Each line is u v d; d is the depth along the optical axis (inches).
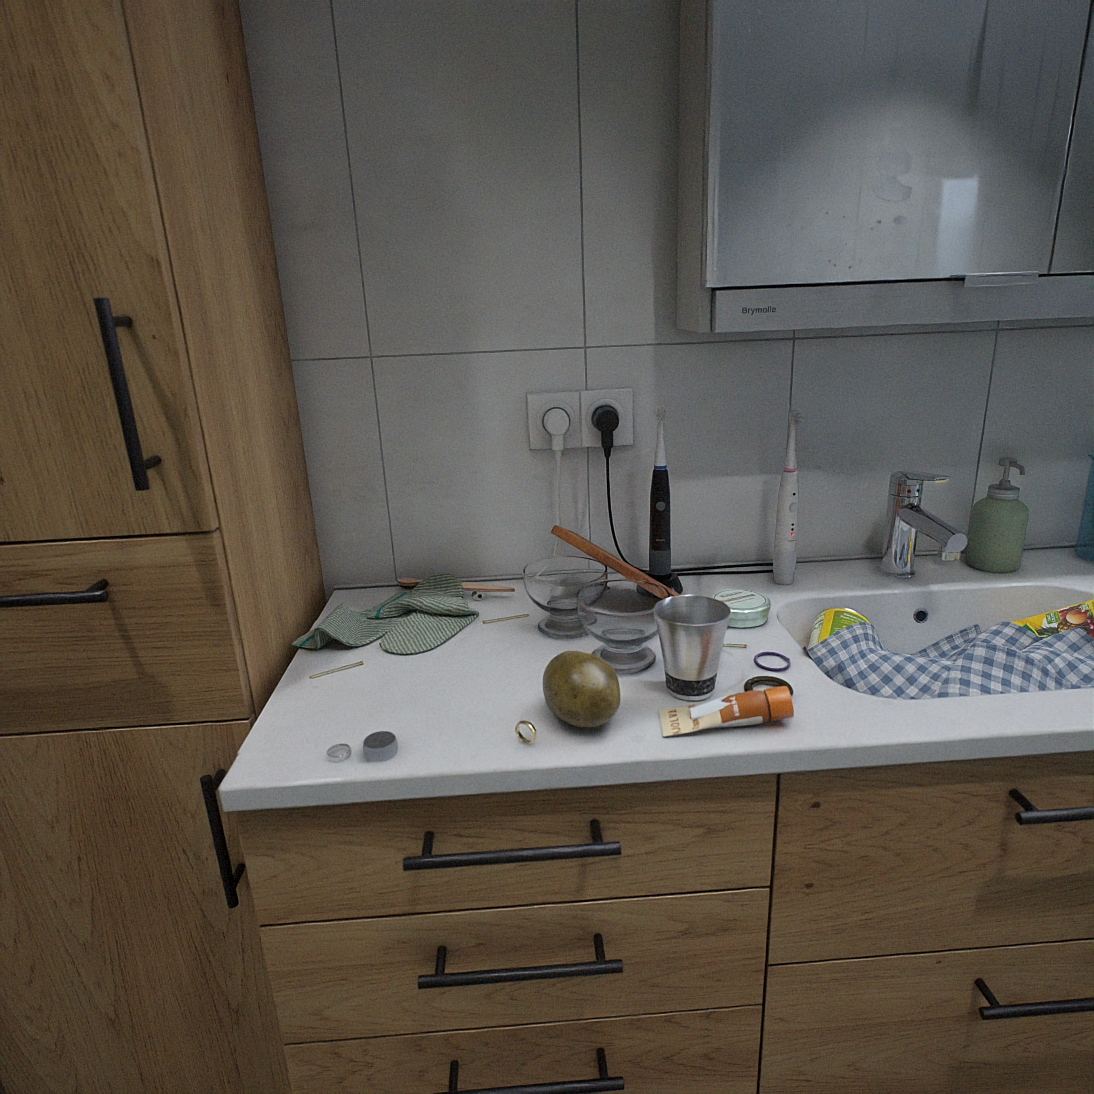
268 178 38.24
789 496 41.30
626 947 30.85
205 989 36.59
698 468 44.39
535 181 39.03
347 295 40.22
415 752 28.45
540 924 30.20
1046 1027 33.77
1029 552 46.51
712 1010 32.25
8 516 28.81
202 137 30.47
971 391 43.92
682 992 31.81
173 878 34.46
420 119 37.82
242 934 35.69
